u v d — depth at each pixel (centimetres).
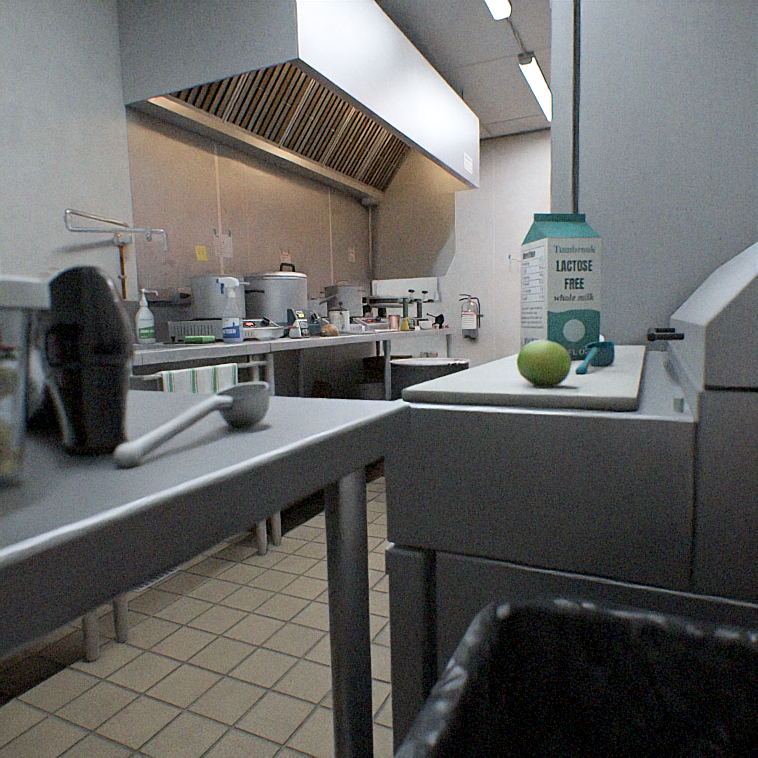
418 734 29.6
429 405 57.2
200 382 188.7
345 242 442.1
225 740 133.0
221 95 282.7
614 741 41.5
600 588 51.3
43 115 221.8
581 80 136.5
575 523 51.6
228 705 145.2
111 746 132.0
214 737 134.0
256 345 224.9
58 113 227.3
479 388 58.7
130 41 249.1
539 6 314.1
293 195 376.8
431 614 60.4
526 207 533.1
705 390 46.3
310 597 200.9
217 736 134.3
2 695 151.8
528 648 42.8
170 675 158.2
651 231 133.4
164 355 182.3
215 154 308.9
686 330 68.9
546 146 519.6
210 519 29.6
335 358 431.8
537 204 528.5
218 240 312.4
